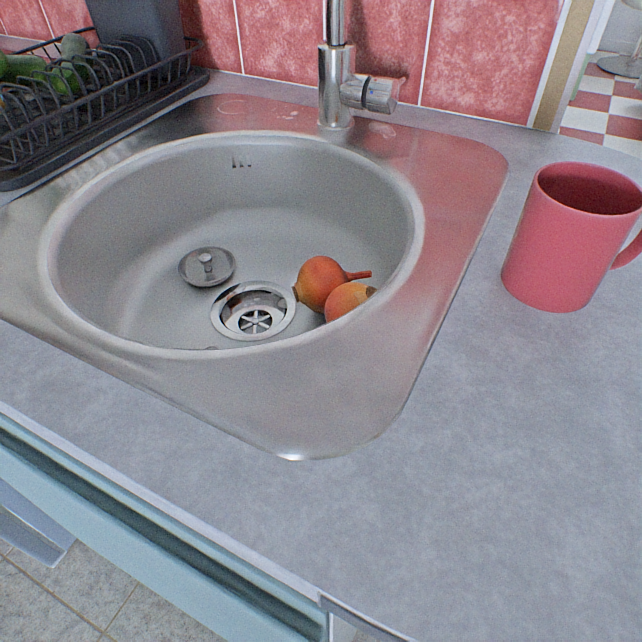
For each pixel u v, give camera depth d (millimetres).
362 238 642
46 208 499
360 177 588
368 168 569
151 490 282
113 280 587
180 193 639
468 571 248
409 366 342
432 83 643
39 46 724
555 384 333
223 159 634
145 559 408
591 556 252
